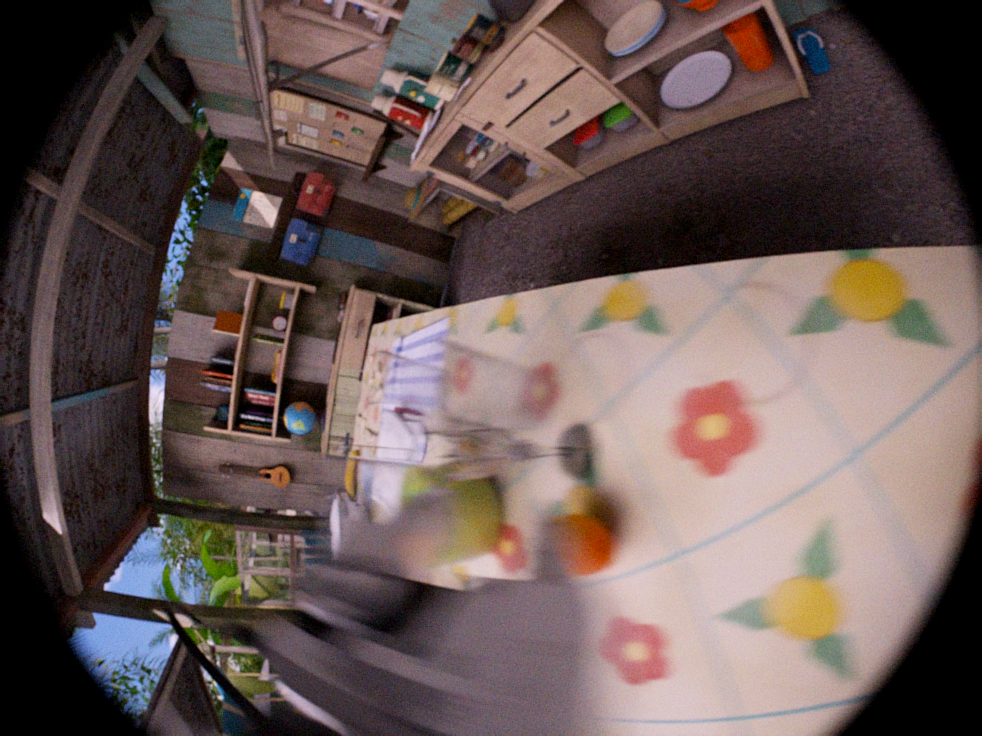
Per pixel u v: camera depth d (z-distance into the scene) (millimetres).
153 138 1054
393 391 711
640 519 191
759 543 124
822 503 101
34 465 540
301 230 1944
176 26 627
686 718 111
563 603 52
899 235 370
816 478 107
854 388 98
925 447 63
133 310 1370
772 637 97
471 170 1569
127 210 1065
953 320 56
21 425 488
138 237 1205
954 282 55
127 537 1092
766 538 121
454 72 984
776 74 537
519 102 981
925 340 68
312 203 1958
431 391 536
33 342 523
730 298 165
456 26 918
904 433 73
